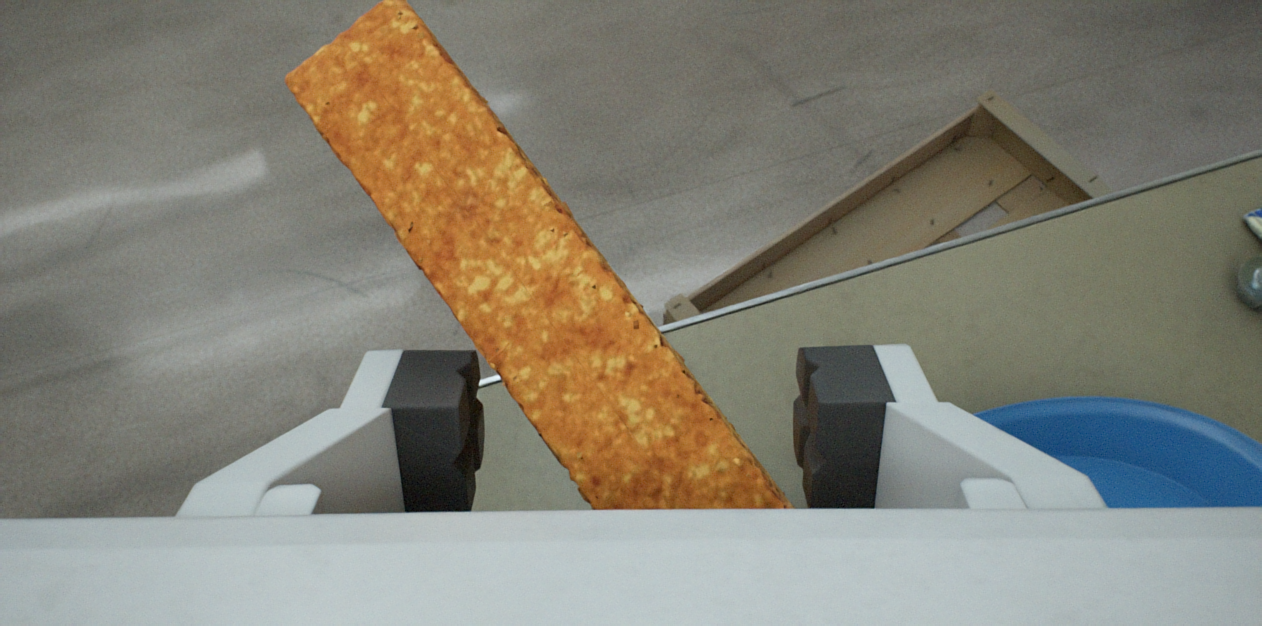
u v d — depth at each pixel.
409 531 0.095
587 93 1.679
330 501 0.123
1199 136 1.600
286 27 1.763
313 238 1.560
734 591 0.087
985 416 0.382
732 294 1.486
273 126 1.663
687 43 1.722
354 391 0.133
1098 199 0.454
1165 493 0.389
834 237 1.526
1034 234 0.447
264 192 1.602
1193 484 0.387
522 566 0.090
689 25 1.741
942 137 1.557
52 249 1.563
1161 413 0.381
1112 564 0.089
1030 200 1.546
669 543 0.092
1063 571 0.089
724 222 1.553
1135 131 1.608
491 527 0.095
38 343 1.488
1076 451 0.395
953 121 1.553
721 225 1.550
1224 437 0.376
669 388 0.128
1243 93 1.636
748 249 1.529
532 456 0.406
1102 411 0.383
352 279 1.524
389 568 0.090
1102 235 0.446
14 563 0.091
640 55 1.713
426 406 0.129
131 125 1.671
